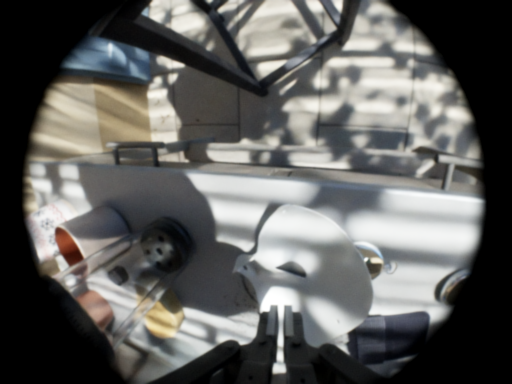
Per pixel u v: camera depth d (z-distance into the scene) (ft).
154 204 0.882
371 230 0.632
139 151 2.148
